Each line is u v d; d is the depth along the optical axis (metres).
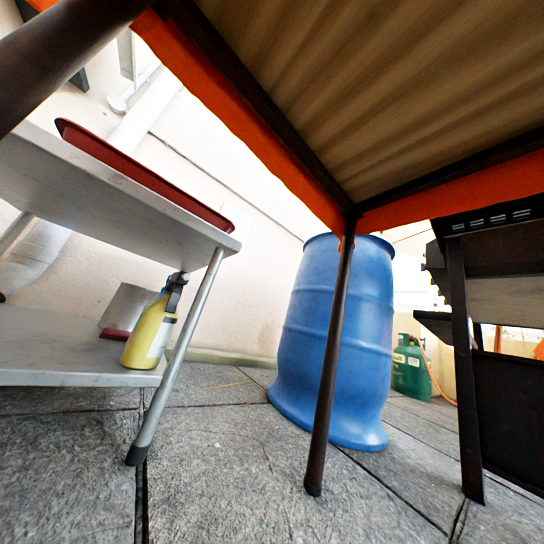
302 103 0.316
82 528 0.188
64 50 0.157
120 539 0.188
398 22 0.216
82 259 0.712
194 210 0.361
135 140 0.790
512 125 0.274
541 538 0.348
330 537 0.245
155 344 0.323
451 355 2.239
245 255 1.199
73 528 0.186
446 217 0.610
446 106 0.273
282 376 0.662
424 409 1.207
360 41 0.237
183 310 0.929
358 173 0.412
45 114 0.683
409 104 0.281
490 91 0.248
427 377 1.536
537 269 0.497
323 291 0.650
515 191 0.301
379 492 0.352
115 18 0.185
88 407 0.365
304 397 0.565
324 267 0.693
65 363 0.261
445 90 0.258
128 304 0.541
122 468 0.261
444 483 0.440
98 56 0.799
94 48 0.177
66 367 0.251
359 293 0.612
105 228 0.479
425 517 0.326
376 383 0.543
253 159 1.316
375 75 0.262
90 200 0.332
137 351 0.308
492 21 0.200
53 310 0.654
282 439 0.437
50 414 0.322
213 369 0.826
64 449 0.266
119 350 0.374
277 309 1.337
